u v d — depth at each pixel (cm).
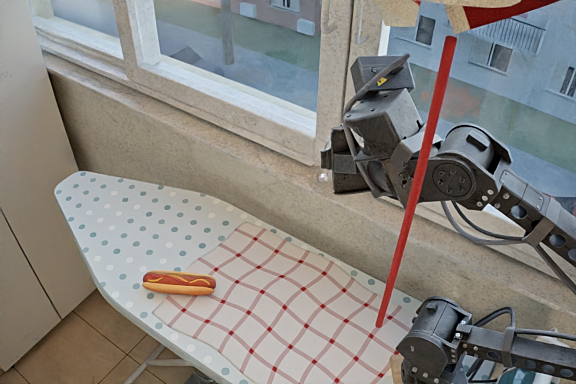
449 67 24.7
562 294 82.8
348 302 97.8
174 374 176.1
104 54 130.9
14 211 145.8
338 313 95.9
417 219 95.8
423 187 54.3
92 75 132.5
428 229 94.0
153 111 120.1
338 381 85.6
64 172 158.1
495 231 86.4
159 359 166.9
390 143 54.1
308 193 102.2
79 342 183.4
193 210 115.1
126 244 107.3
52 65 137.0
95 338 185.2
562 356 61.7
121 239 108.3
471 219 88.1
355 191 66.9
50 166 152.0
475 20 22.7
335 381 85.6
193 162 129.2
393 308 96.7
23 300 162.1
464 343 69.4
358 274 102.8
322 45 84.8
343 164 64.3
